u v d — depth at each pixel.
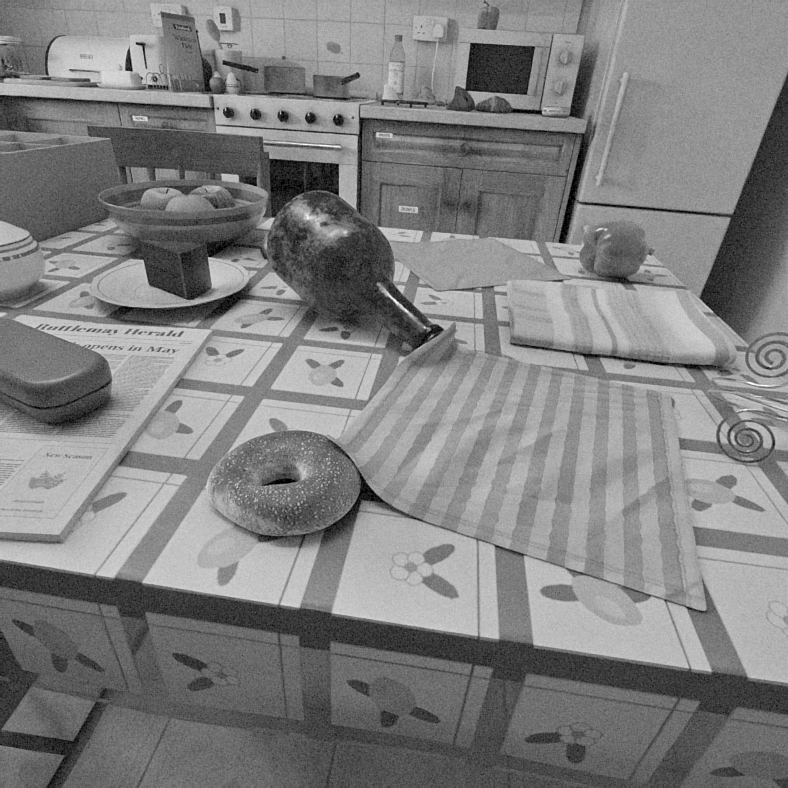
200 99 1.844
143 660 0.981
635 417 0.434
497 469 0.365
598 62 1.802
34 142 0.843
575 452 0.388
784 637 0.263
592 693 0.259
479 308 0.631
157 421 0.395
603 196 1.838
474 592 0.277
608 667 0.260
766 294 2.053
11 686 0.539
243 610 0.278
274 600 0.266
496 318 0.612
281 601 0.266
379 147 1.890
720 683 0.255
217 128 1.895
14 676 0.542
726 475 0.375
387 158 1.899
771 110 1.636
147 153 1.062
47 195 0.769
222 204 0.801
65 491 0.317
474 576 0.286
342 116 1.815
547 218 1.931
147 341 0.496
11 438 0.358
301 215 0.524
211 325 0.553
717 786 0.285
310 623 0.276
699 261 1.908
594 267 0.752
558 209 1.909
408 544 0.303
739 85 1.613
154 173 1.084
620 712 0.264
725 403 0.469
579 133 1.771
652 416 0.437
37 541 0.290
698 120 1.678
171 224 0.694
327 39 2.224
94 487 0.322
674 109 1.671
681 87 1.638
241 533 0.303
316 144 1.824
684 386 0.493
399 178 1.930
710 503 0.348
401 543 0.304
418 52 2.204
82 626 0.292
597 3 1.919
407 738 0.889
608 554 0.303
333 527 0.314
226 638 0.279
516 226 1.963
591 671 0.264
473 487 0.348
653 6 1.542
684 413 0.446
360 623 0.270
